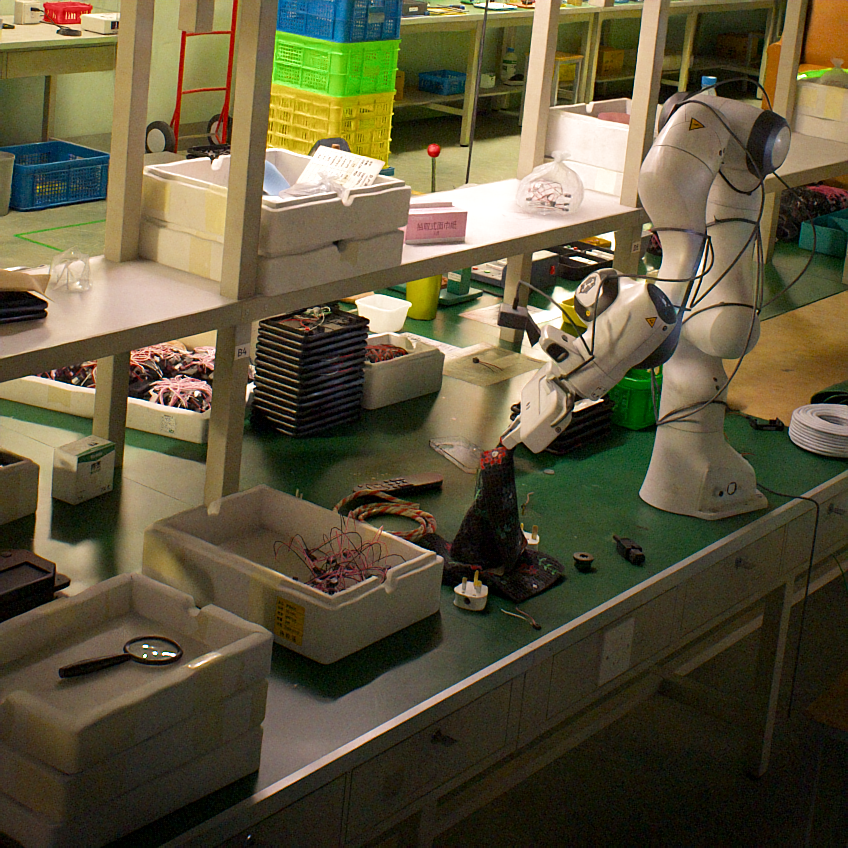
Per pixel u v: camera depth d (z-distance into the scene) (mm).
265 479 3098
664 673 3888
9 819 1975
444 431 3416
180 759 2073
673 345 2799
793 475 3364
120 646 2191
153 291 2859
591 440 3422
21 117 8525
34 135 8609
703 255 3060
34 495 2858
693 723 3979
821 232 5144
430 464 3241
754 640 4413
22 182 7822
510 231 3488
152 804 2050
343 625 2472
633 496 3183
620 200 3822
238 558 2558
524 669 2560
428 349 3621
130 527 2849
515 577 2764
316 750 2247
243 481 3079
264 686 2172
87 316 2697
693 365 3127
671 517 3105
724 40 13531
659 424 3146
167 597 2253
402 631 2587
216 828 2067
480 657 2532
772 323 4386
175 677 2056
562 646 2635
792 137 4860
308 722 2312
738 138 2937
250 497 2807
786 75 4879
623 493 3193
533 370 3835
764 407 3747
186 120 9407
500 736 2550
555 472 3262
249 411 3391
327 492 3067
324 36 8428
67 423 3268
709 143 2861
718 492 3126
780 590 3683
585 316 2742
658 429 3158
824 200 5482
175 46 9240
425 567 2611
